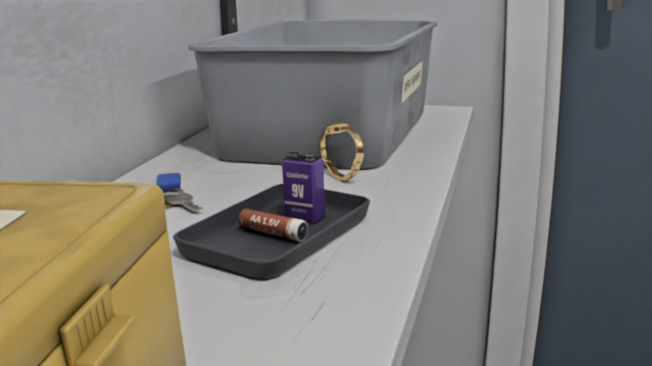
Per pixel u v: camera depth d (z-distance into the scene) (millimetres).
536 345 1248
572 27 1033
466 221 1177
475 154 1131
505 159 1101
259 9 908
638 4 990
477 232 1179
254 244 441
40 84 484
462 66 1085
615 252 1142
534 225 1127
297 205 473
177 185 554
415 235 455
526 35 1021
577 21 1027
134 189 268
